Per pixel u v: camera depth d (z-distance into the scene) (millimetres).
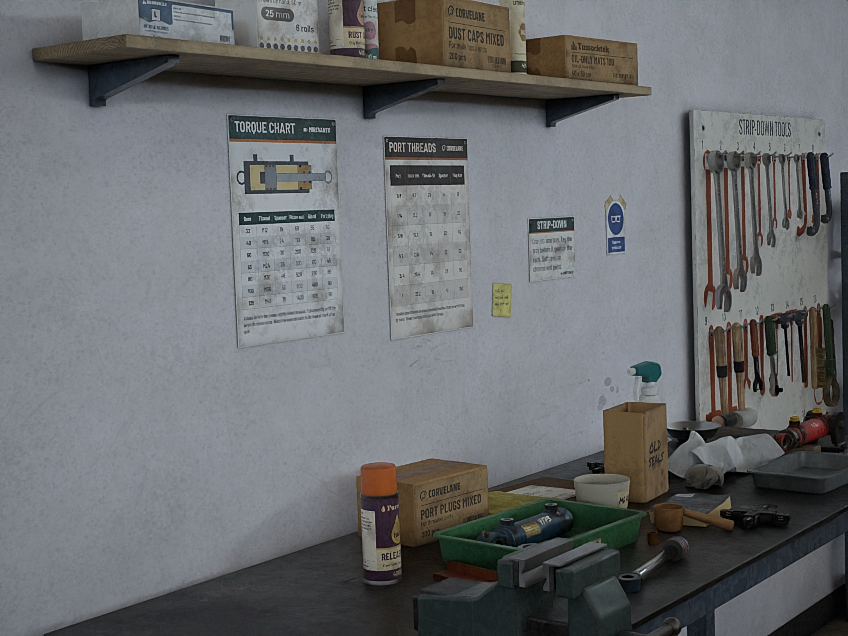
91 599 2252
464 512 2664
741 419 4066
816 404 4698
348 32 2493
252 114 2530
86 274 2231
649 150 3771
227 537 2499
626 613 1794
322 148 2683
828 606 4908
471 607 1858
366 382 2810
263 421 2569
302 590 2303
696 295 3948
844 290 4818
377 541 2311
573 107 3290
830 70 4838
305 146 2644
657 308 3825
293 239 2621
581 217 3485
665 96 3840
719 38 4112
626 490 2713
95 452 2253
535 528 2507
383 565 2314
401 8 2704
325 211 2694
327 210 2699
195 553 2436
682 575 2310
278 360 2598
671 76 3867
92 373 2245
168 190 2369
